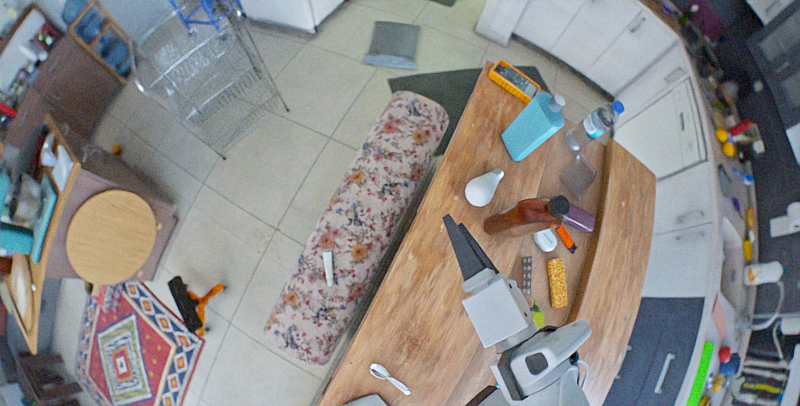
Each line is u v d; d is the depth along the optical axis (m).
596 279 0.523
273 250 1.330
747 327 0.347
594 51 1.400
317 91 1.566
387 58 1.617
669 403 0.418
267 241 1.340
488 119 0.607
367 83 1.591
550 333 0.251
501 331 0.244
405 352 0.479
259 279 1.291
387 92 1.579
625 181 0.591
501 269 0.524
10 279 0.417
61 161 0.570
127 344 1.108
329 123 1.513
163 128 1.484
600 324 0.496
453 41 1.720
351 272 0.895
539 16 1.431
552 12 1.342
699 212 0.620
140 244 1.004
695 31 0.714
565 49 1.547
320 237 0.924
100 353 1.051
